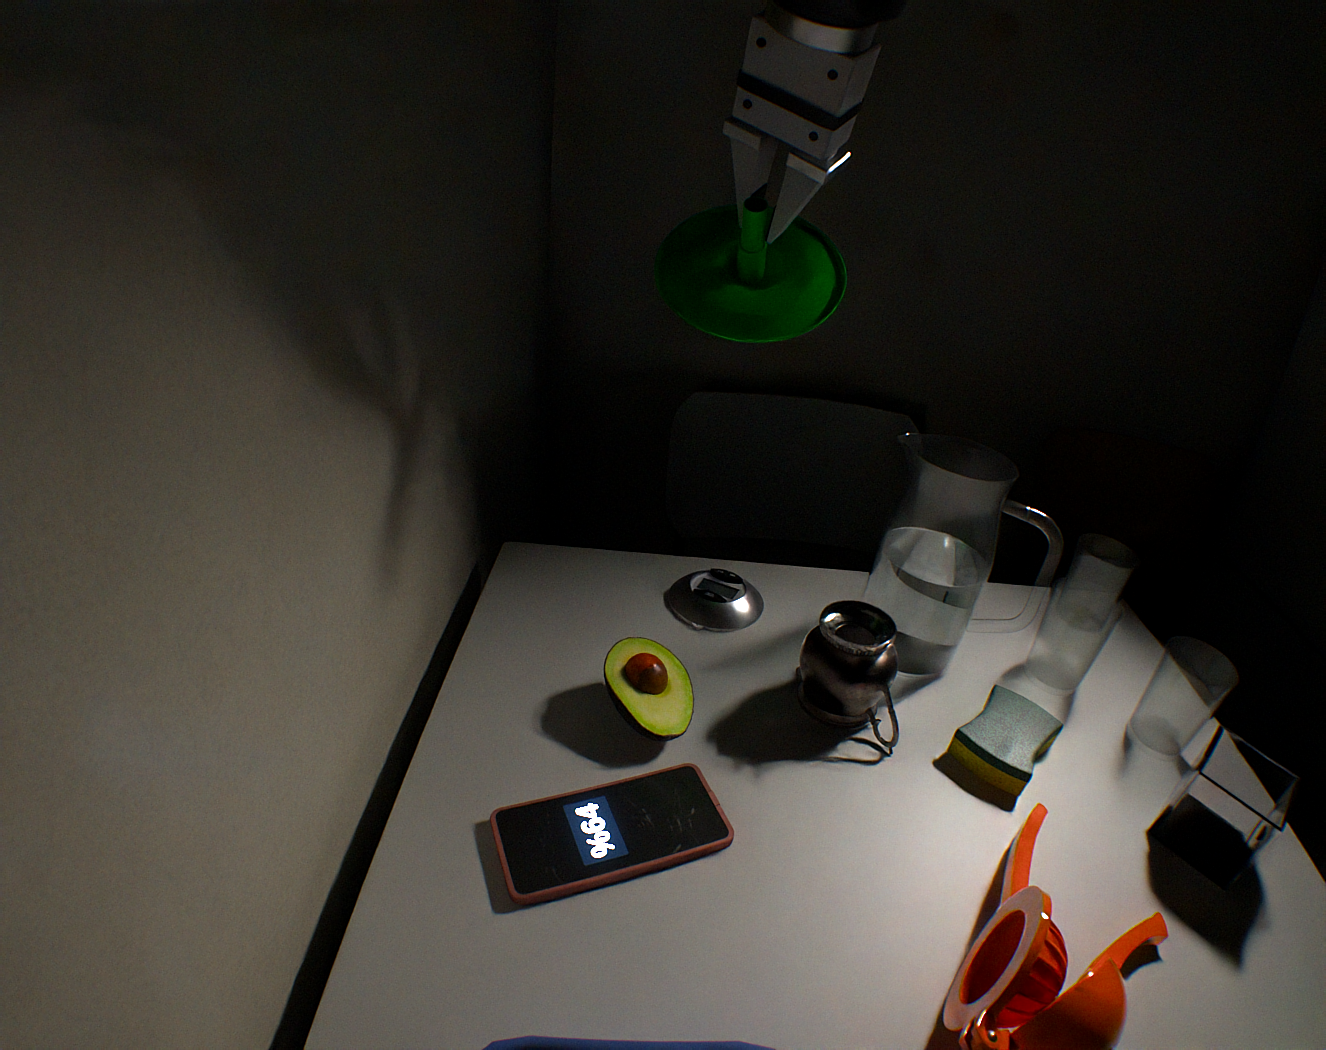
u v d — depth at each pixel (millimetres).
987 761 483
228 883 282
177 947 237
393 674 512
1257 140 763
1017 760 474
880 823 455
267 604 321
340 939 411
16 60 122
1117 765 504
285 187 284
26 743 166
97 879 194
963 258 930
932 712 555
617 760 493
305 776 368
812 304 483
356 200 360
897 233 919
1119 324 958
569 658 586
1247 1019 303
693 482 1024
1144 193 842
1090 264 912
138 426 214
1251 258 867
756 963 363
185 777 253
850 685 498
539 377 1006
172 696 245
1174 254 885
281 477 326
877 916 391
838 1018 334
